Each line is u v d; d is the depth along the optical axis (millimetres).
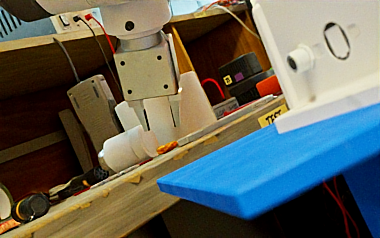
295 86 423
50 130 1656
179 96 844
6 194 1249
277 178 237
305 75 406
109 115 1117
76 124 1696
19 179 1517
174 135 1026
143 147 936
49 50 1277
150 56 804
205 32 2076
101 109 1121
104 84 1127
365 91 317
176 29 1747
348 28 347
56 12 710
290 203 1989
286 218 1943
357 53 348
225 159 415
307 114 374
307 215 1969
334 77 377
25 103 1623
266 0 411
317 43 379
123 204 633
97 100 1121
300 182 238
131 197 646
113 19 778
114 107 1127
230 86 1656
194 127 1035
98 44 1335
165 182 489
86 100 1131
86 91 1128
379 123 245
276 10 405
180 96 844
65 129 1651
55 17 1298
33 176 1554
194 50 2136
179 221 1952
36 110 1643
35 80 1517
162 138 1028
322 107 357
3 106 1563
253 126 909
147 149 942
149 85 820
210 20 1877
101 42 1440
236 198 235
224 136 835
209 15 1787
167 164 714
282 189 237
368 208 451
